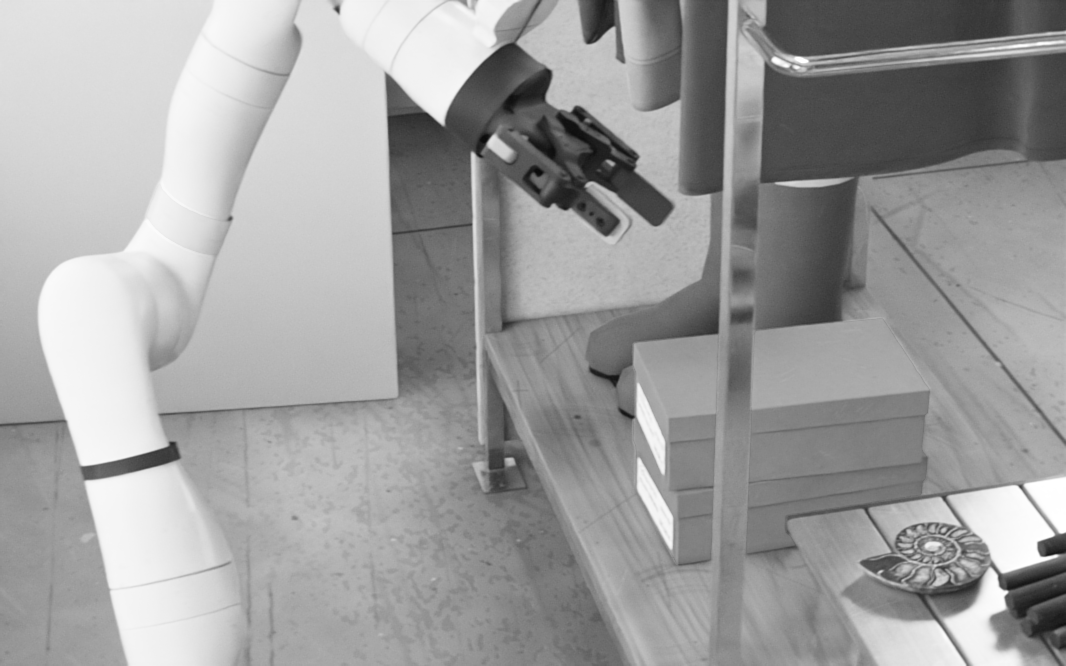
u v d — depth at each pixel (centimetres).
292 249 336.3
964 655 179.4
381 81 325.5
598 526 280.7
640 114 314.5
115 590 171.9
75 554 315.6
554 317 325.6
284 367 345.4
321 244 336.5
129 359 169.2
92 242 332.0
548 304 325.1
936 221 399.8
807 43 231.6
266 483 330.6
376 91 326.1
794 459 269.7
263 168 329.7
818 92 234.3
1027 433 340.0
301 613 303.6
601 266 324.2
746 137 198.5
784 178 238.5
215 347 342.5
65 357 170.7
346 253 337.6
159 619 169.8
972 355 359.9
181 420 345.7
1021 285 379.5
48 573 311.8
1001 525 194.6
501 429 329.5
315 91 325.0
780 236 289.1
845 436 269.5
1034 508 197.8
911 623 182.9
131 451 169.8
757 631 262.1
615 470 291.4
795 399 266.7
